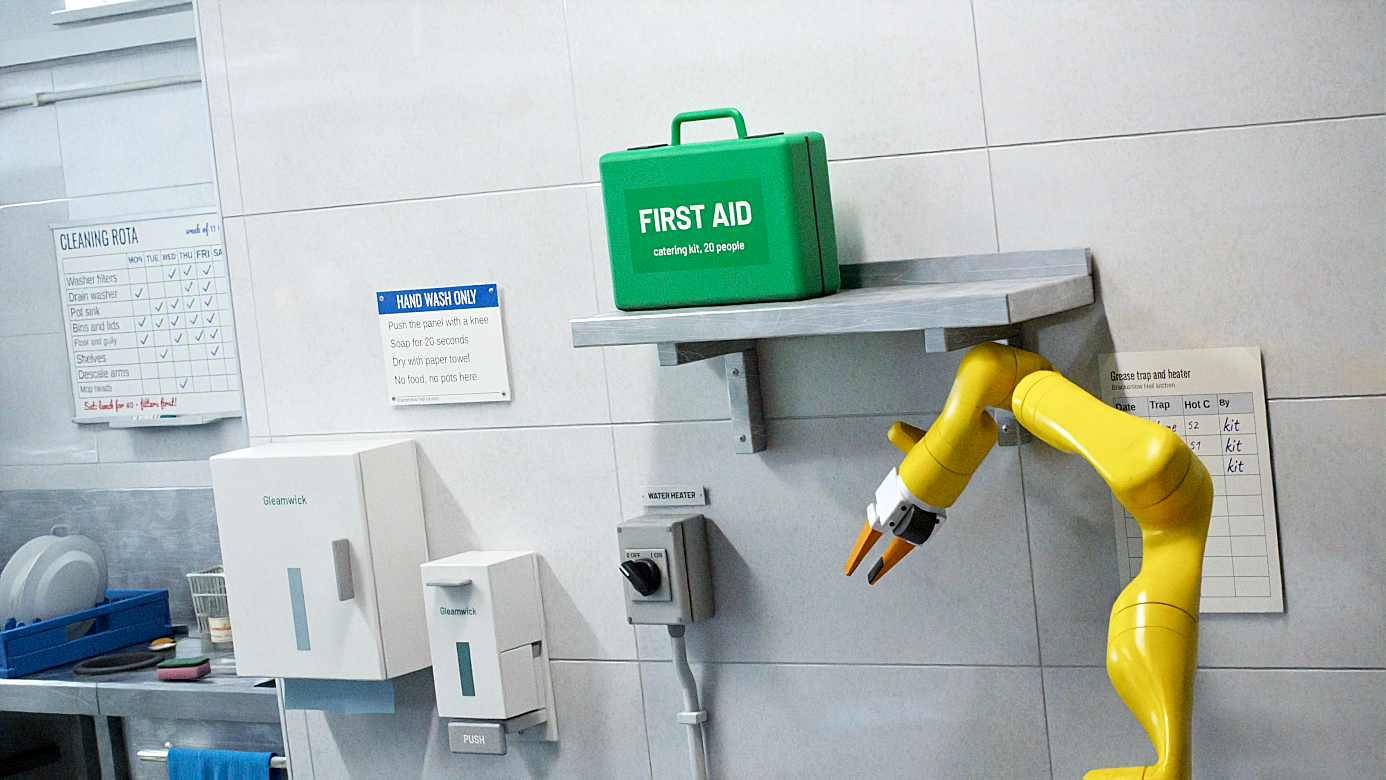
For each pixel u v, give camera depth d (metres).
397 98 4.548
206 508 7.689
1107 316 3.952
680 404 4.339
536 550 4.515
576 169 4.385
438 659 4.504
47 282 7.932
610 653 4.465
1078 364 3.985
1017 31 3.968
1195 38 3.831
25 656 7.242
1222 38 3.811
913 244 4.097
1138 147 3.896
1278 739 3.895
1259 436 3.850
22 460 8.072
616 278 4.182
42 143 7.878
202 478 7.715
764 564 4.296
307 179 4.664
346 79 4.597
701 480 4.337
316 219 4.665
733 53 4.213
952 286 3.990
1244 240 3.831
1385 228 3.724
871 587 4.204
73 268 7.854
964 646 4.135
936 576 4.145
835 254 4.086
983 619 4.114
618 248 4.174
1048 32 3.944
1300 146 3.772
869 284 4.124
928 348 3.909
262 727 6.657
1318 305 3.787
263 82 4.688
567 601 4.496
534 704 4.495
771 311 3.995
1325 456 3.809
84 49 7.701
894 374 4.140
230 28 4.711
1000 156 4.007
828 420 4.208
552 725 4.526
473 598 4.452
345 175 4.622
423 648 4.609
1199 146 3.848
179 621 7.783
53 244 7.877
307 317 4.701
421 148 4.535
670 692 4.415
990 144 4.013
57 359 7.949
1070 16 3.923
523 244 4.454
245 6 4.689
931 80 4.049
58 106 7.829
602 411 4.416
